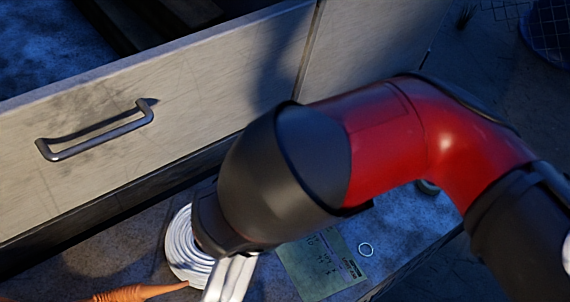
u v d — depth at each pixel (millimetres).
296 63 1122
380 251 1154
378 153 402
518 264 372
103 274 1025
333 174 383
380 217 1205
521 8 2782
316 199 380
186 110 999
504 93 2373
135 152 994
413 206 1238
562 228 361
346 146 390
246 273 544
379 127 405
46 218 969
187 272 1000
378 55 1325
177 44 876
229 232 479
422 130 414
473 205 403
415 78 443
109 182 1010
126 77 839
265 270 1084
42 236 993
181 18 1096
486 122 413
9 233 934
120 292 969
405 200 1244
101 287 1010
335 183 384
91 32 1280
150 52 856
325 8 1037
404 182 435
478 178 403
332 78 1261
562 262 355
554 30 2451
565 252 354
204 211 480
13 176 840
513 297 382
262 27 964
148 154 1024
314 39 1091
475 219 403
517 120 2286
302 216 382
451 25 2598
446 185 438
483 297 1766
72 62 1215
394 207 1227
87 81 800
